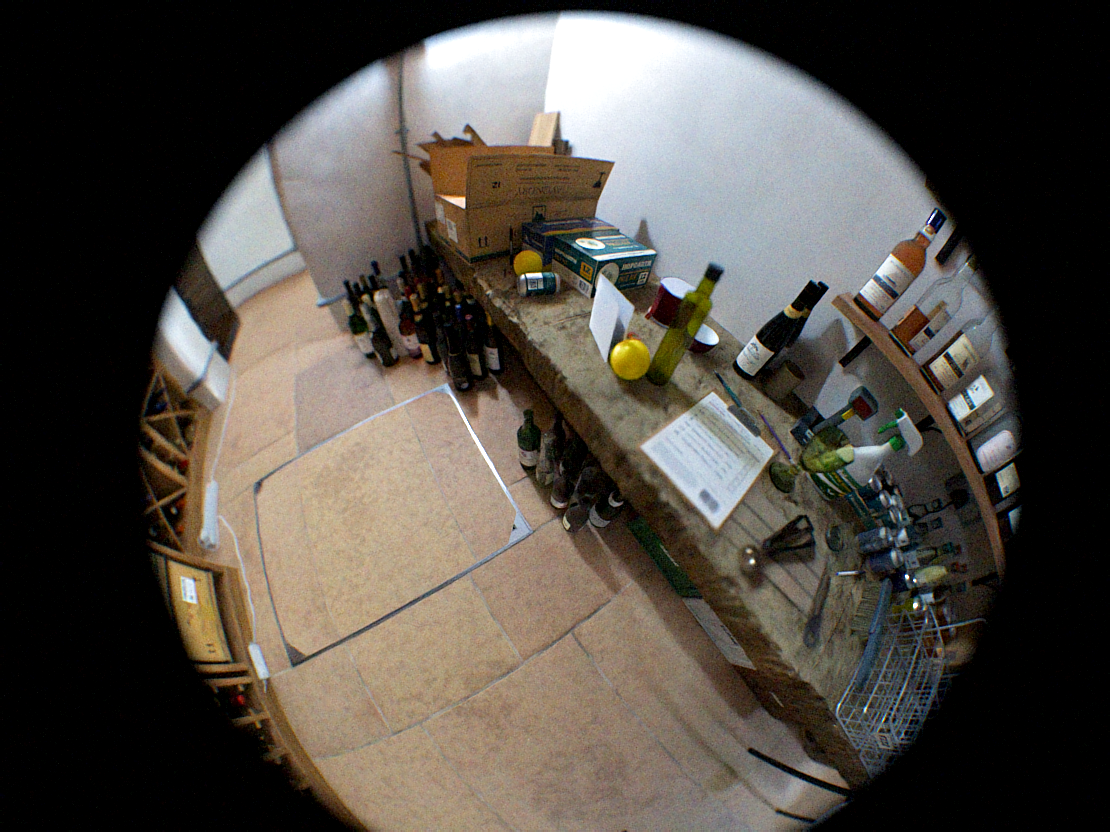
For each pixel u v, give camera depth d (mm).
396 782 370
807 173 347
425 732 487
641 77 411
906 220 228
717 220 614
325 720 408
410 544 738
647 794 462
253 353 965
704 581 458
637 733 571
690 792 463
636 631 724
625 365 522
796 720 486
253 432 773
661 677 662
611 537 856
